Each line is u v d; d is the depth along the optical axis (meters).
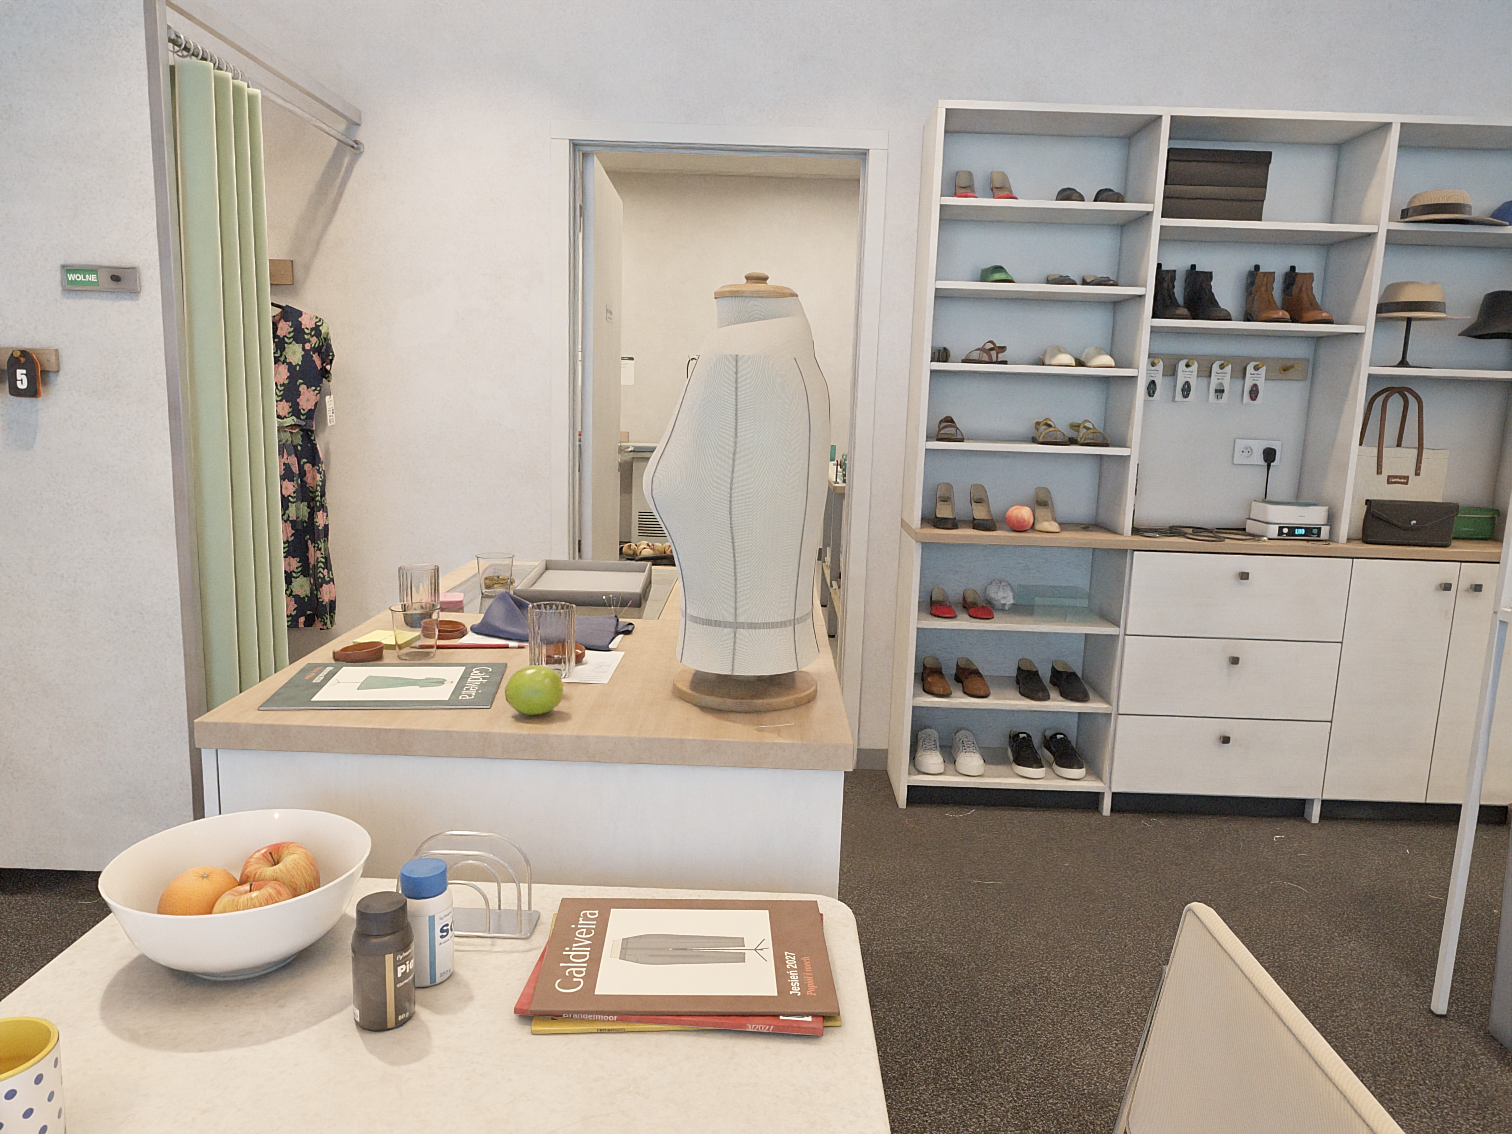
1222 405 3.470
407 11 3.304
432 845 1.283
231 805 1.277
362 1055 0.894
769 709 1.359
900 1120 1.918
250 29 3.318
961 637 3.614
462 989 0.995
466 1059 0.893
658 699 1.395
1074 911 2.724
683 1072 0.886
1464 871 2.245
